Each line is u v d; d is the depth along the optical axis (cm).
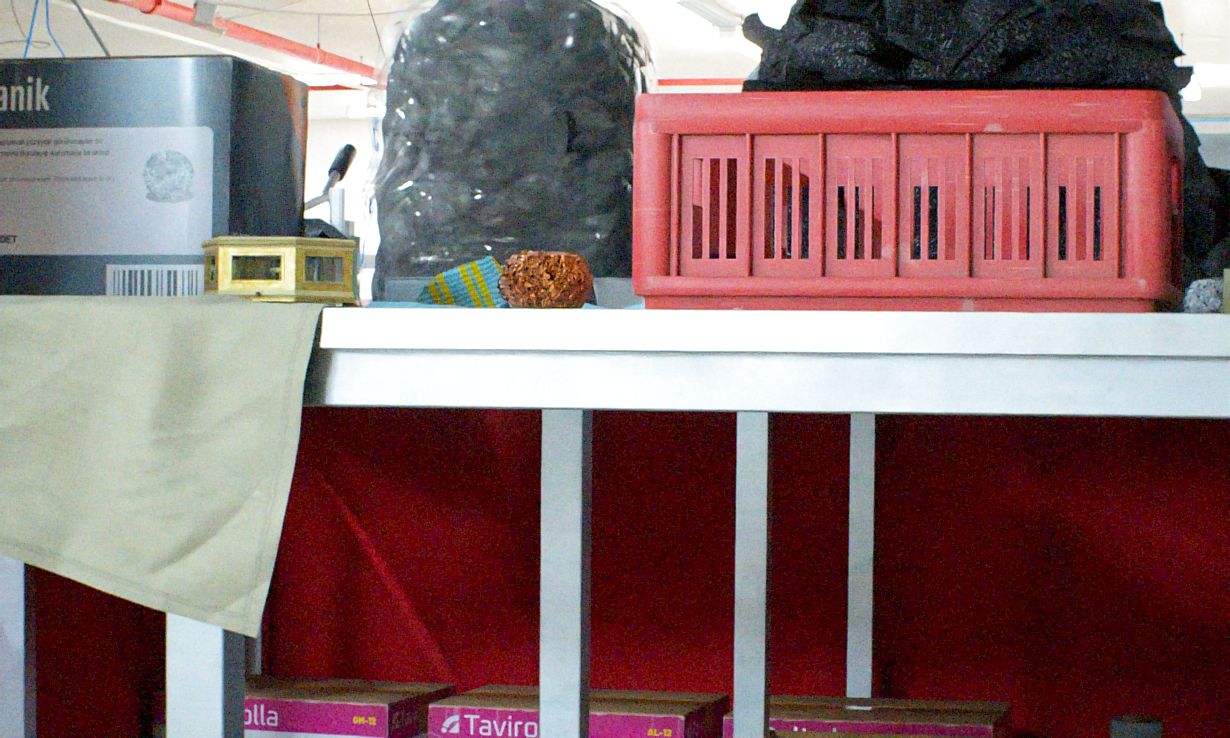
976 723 423.3
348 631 491.5
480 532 486.1
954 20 372.0
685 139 187.6
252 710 447.9
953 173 212.1
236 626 181.6
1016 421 463.7
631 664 482.2
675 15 1477.8
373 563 491.8
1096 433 463.3
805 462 476.1
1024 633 462.8
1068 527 465.4
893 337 173.7
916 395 175.1
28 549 184.9
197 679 185.1
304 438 489.5
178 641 185.4
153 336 183.2
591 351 179.6
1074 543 465.5
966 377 174.4
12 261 256.6
